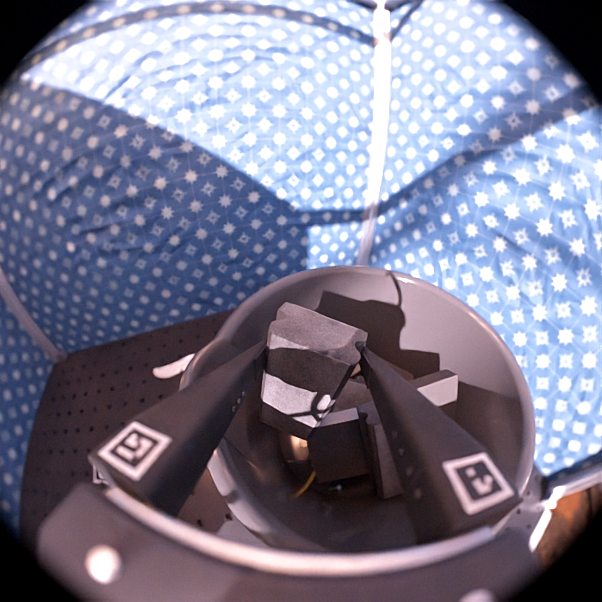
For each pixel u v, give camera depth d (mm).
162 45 126
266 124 323
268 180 407
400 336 309
